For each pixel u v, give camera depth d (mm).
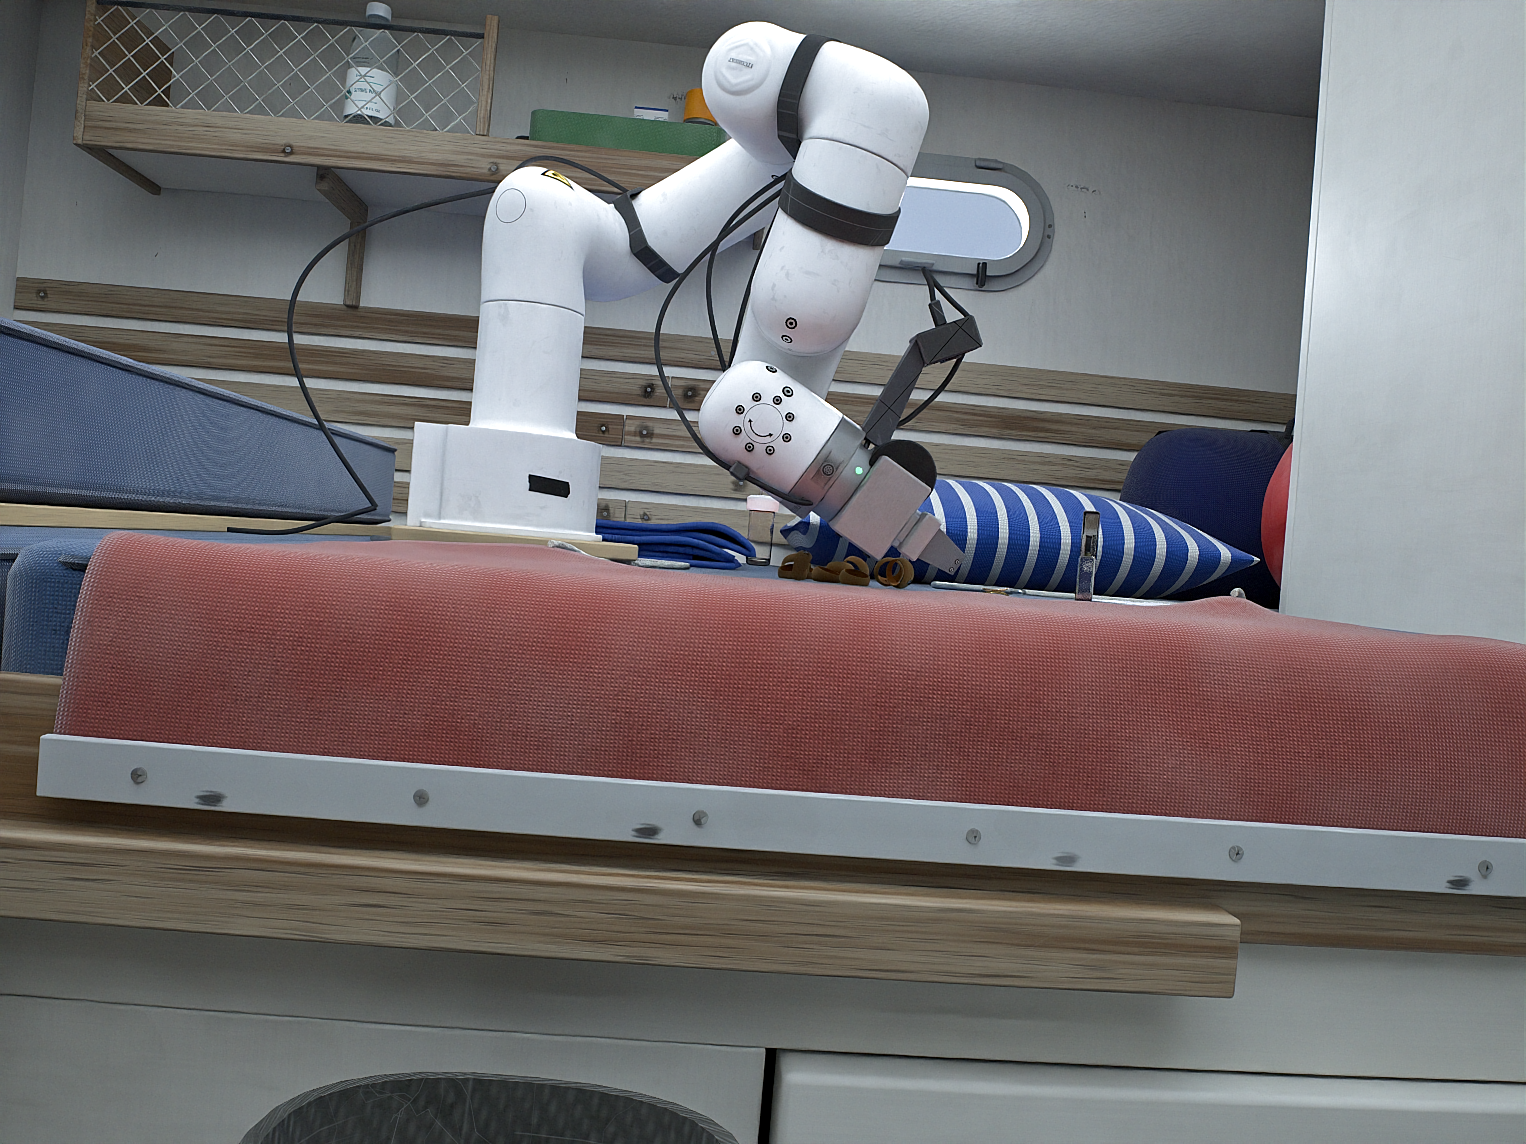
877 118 731
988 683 458
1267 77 1562
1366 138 976
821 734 451
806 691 453
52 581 452
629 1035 464
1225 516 1372
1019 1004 473
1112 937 440
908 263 1622
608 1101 398
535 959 461
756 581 676
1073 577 1074
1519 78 784
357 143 1396
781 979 467
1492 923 471
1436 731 469
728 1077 466
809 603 468
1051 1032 474
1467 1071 484
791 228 748
